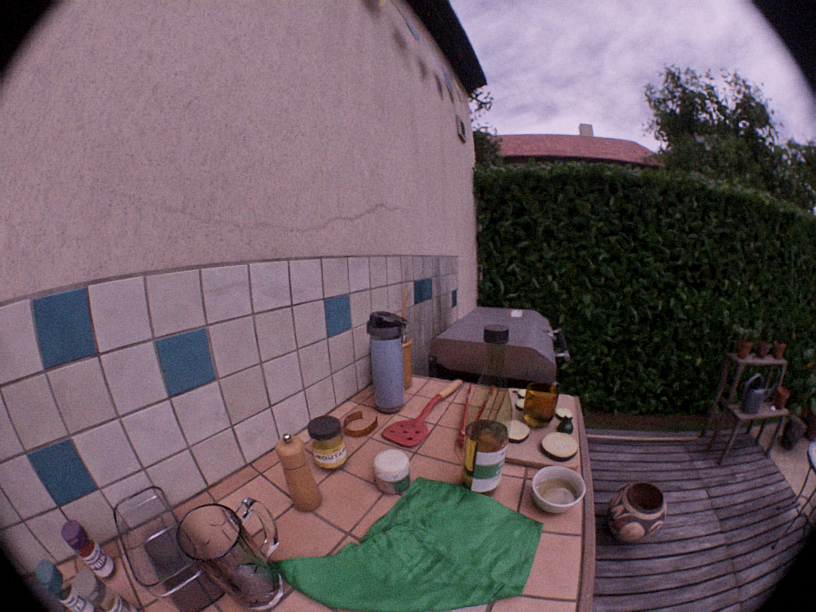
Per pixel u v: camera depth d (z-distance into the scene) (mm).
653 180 1247
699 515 488
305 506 328
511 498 345
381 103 792
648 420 1491
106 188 192
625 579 444
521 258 1999
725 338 1075
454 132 1555
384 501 366
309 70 488
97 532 109
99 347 198
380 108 790
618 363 1714
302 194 559
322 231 632
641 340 1547
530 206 1855
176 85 234
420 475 426
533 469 401
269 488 371
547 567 203
